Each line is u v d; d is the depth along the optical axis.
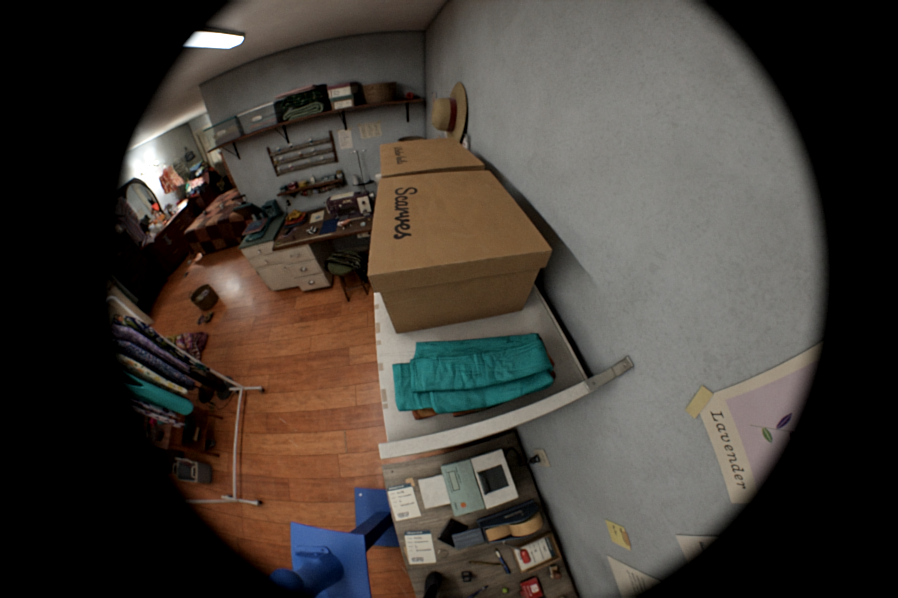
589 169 0.320
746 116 0.086
